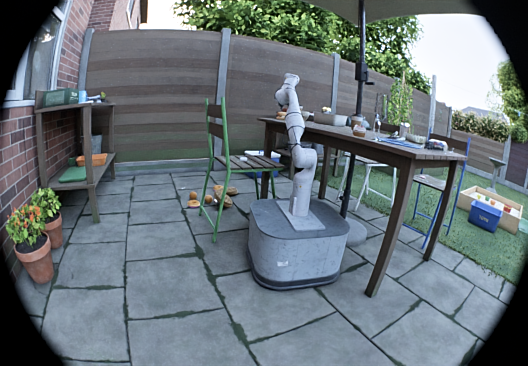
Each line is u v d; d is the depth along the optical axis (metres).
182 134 2.777
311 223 1.157
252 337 0.818
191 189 2.387
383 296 1.053
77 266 0.993
